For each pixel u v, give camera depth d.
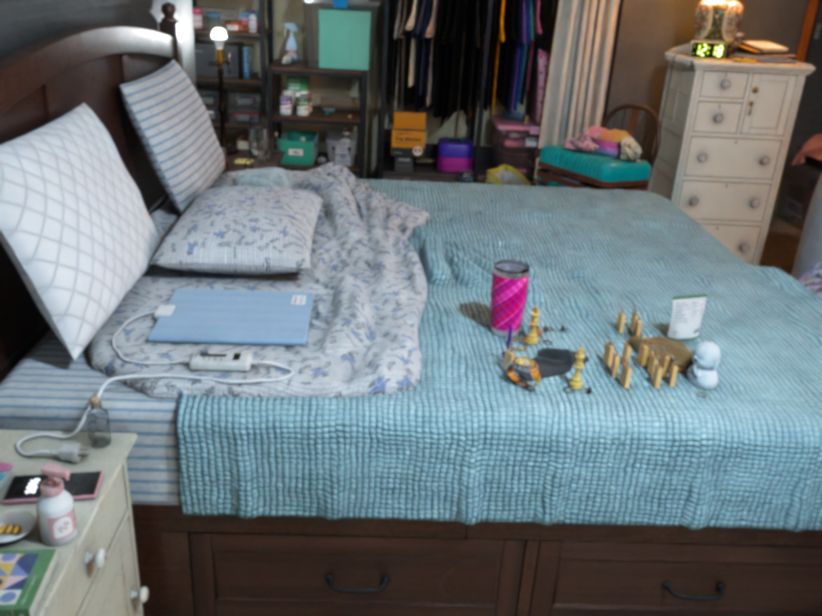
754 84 3.974
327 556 1.801
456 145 5.146
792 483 1.711
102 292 1.783
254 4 5.175
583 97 4.837
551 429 1.650
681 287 2.368
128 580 1.616
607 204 3.159
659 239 2.792
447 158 5.180
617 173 3.748
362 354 1.807
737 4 3.984
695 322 2.008
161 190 3.072
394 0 4.853
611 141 3.920
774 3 4.651
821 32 6.243
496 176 4.868
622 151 3.827
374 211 2.775
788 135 4.083
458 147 5.149
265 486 1.679
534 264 2.435
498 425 1.646
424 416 1.643
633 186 3.925
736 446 1.668
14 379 1.683
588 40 4.698
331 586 1.795
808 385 1.825
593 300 2.235
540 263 2.472
